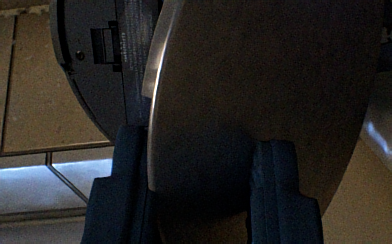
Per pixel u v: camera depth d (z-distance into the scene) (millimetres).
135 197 168
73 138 583
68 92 602
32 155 586
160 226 178
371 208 506
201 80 174
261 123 201
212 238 198
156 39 163
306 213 169
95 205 164
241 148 196
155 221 165
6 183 617
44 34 631
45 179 609
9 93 618
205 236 194
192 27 166
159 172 171
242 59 185
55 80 609
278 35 196
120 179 172
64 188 630
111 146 574
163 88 164
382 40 445
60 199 657
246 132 196
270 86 199
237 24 180
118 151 182
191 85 171
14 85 617
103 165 581
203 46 171
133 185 170
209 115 180
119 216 161
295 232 163
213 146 185
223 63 179
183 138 174
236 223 206
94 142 577
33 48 628
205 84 175
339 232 504
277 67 200
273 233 163
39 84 611
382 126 433
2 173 595
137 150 182
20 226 712
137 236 158
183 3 162
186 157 177
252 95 193
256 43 188
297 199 172
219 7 172
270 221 166
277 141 192
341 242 501
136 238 158
